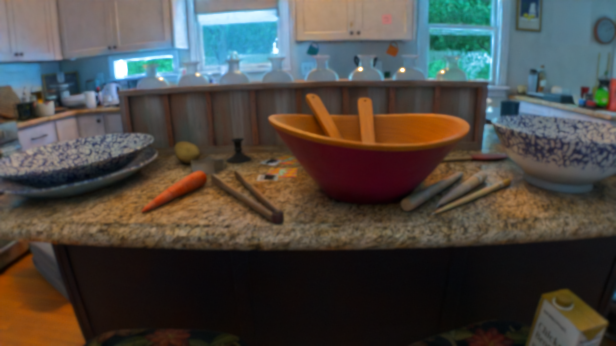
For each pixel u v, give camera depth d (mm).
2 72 2443
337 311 843
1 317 1487
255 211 578
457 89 915
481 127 938
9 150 1858
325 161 521
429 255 788
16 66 2594
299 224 529
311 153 526
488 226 510
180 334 692
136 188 704
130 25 2744
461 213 544
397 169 502
